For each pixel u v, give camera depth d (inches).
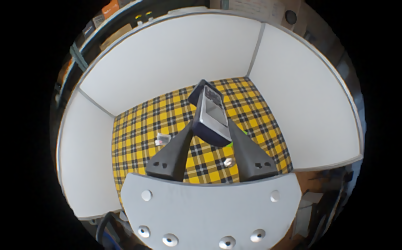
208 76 28.66
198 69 25.00
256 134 23.56
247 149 2.61
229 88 29.53
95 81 11.08
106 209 8.07
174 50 17.10
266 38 14.40
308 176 38.72
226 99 27.84
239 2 11.38
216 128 3.93
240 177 2.54
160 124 25.48
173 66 21.42
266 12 13.17
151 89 25.69
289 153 20.78
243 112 26.07
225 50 20.44
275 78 19.51
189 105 27.41
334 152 5.43
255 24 12.05
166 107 27.54
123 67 14.40
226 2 7.43
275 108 23.80
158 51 15.69
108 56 8.90
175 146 2.85
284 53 12.45
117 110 25.79
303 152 15.22
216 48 19.45
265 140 22.83
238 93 28.69
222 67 26.28
